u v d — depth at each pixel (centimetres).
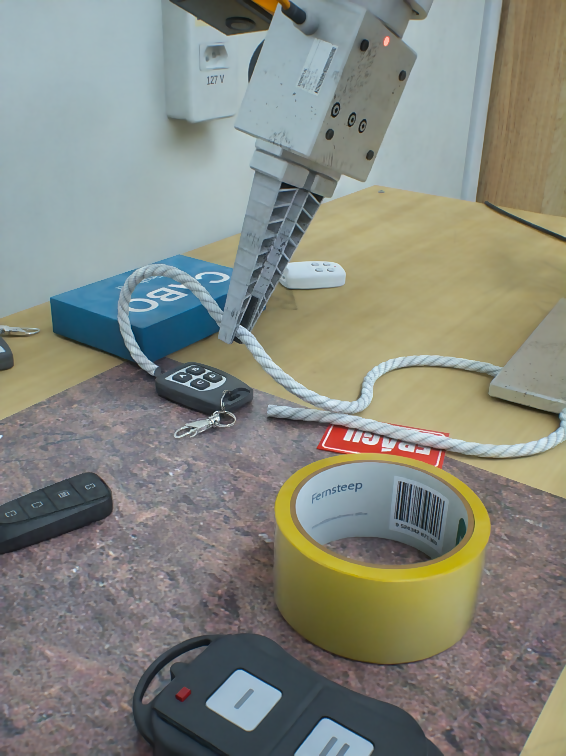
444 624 32.9
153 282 65.2
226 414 50.6
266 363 48.7
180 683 29.5
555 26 129.4
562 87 132.2
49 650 33.3
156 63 74.0
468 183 140.7
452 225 94.2
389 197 105.8
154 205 79.0
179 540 40.0
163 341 58.6
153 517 41.7
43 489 41.6
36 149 65.7
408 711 31.0
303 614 33.7
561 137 135.2
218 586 37.1
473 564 32.5
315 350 61.5
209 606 35.9
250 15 49.7
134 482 44.5
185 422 50.7
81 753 29.0
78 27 65.8
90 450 47.4
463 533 35.7
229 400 52.1
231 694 29.1
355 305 70.2
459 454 48.3
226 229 89.5
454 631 33.6
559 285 76.1
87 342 60.5
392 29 44.1
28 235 67.5
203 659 30.5
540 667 33.1
